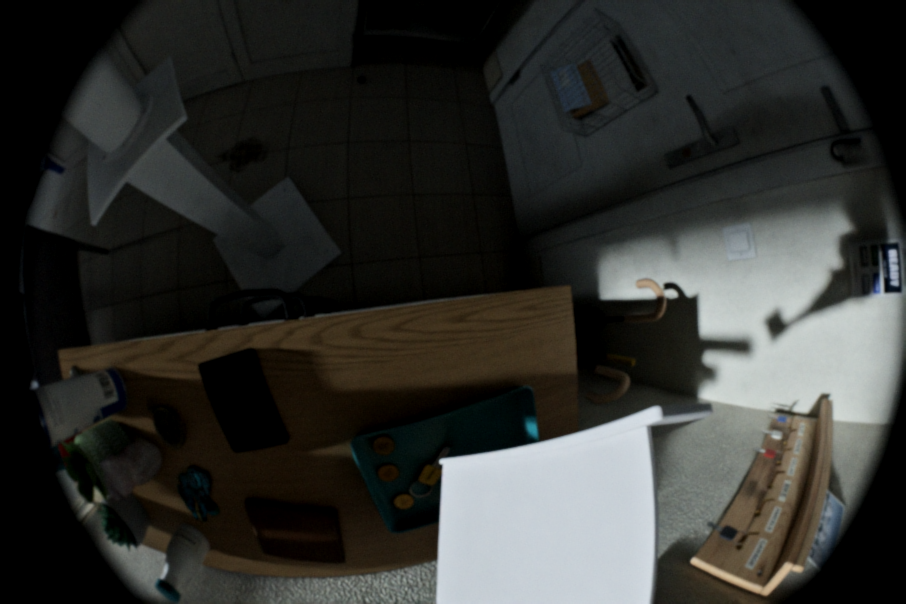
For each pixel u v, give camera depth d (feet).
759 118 0.913
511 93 3.965
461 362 0.933
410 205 4.004
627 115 2.154
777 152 0.880
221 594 0.328
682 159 1.737
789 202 0.914
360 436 0.736
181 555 0.283
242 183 3.055
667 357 2.226
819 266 0.748
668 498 0.940
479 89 4.504
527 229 4.325
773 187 1.001
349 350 0.806
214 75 2.272
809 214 0.764
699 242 1.793
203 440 0.583
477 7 3.818
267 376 0.704
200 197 1.232
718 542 0.473
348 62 3.436
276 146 3.235
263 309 3.174
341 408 0.786
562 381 1.086
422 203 4.071
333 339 0.789
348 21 2.489
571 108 2.399
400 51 3.938
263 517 0.588
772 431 0.883
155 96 0.439
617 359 2.421
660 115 1.801
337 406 0.782
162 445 0.492
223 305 2.966
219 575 0.437
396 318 0.862
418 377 0.880
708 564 0.400
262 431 0.667
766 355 1.232
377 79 3.798
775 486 0.510
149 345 0.518
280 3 1.631
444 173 4.207
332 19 2.356
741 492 0.648
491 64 4.229
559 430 1.081
